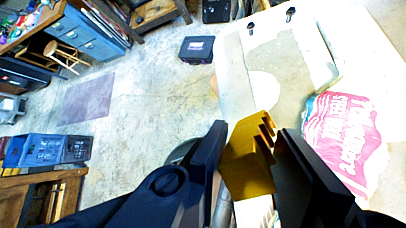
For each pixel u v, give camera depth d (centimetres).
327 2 27.6
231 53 32.2
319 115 18.8
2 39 165.2
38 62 250.3
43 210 148.0
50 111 233.5
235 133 8.2
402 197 17.4
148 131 148.7
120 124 166.5
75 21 146.1
